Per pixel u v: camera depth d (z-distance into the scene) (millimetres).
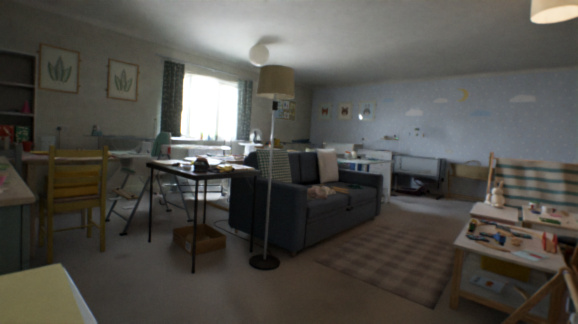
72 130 3730
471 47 3951
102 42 3911
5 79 3172
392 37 3797
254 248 2481
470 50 4075
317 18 3364
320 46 4384
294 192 2250
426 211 4282
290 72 2052
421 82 5982
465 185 5426
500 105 5068
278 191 2365
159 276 1887
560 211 2575
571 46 3646
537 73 4731
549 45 3672
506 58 4312
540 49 3838
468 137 5400
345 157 4465
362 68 5524
